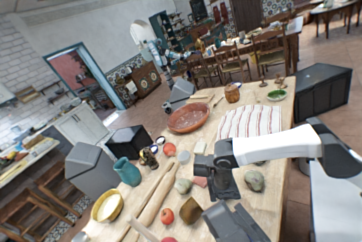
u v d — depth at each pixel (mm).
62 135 3286
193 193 743
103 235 764
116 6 4756
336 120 1677
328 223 527
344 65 2332
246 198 629
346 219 517
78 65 5767
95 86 5848
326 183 618
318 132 375
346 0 2882
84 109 3619
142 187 908
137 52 5338
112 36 4659
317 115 1829
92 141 3753
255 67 3541
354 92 1868
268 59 2528
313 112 1789
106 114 5516
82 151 1846
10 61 3069
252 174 623
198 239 584
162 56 3014
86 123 3652
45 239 2045
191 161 911
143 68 5023
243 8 5716
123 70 4932
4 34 3013
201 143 953
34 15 3334
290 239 1099
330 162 342
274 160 707
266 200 594
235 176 723
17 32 3147
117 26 4781
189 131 1117
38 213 2078
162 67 3240
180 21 6800
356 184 388
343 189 581
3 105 2837
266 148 387
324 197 586
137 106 4804
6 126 3028
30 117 3293
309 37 3607
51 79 3558
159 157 1061
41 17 3421
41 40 3423
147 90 5144
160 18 6147
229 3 5831
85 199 2349
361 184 384
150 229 691
